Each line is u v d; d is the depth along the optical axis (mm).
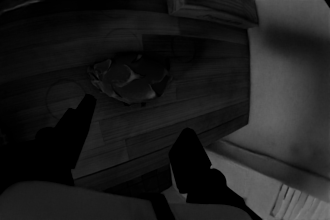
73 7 181
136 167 297
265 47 397
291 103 372
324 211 386
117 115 257
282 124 411
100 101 238
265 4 342
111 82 184
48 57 182
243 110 468
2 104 155
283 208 575
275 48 370
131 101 207
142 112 281
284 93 385
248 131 532
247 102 474
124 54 242
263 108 460
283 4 296
